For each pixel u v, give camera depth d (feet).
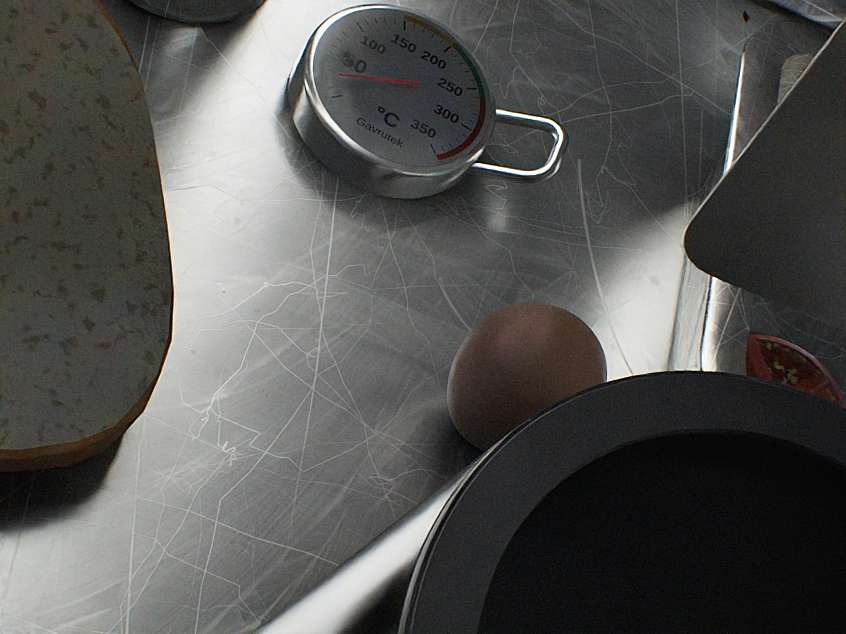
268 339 1.786
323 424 1.765
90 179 1.681
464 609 1.114
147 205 1.691
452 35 1.978
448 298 1.888
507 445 1.180
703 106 2.149
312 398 1.774
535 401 1.673
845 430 1.290
